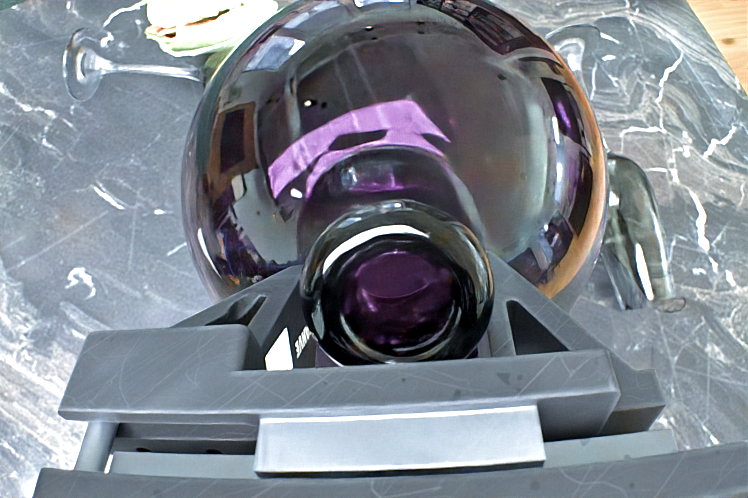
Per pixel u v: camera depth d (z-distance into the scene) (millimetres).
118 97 514
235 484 65
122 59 527
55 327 445
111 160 493
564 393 68
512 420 69
